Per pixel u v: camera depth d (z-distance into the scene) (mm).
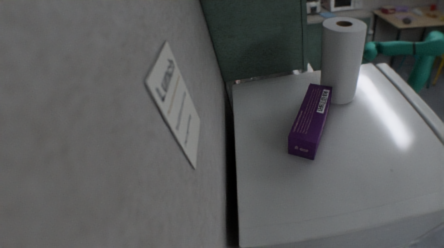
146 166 179
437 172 349
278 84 700
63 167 95
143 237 151
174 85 270
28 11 79
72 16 110
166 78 247
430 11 2264
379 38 2917
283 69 752
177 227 213
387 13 2405
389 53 830
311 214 387
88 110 120
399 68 2460
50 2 93
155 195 184
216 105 568
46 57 91
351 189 396
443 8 2232
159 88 223
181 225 224
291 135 458
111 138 139
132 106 172
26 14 78
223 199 462
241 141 569
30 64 82
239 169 509
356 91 586
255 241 381
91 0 128
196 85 394
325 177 433
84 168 109
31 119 80
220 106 632
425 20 2104
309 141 434
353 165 431
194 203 279
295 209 405
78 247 91
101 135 129
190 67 372
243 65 748
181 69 319
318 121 465
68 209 92
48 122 90
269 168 490
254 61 734
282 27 638
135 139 169
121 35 166
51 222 81
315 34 2465
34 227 72
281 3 582
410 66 2601
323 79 557
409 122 456
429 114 455
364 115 516
